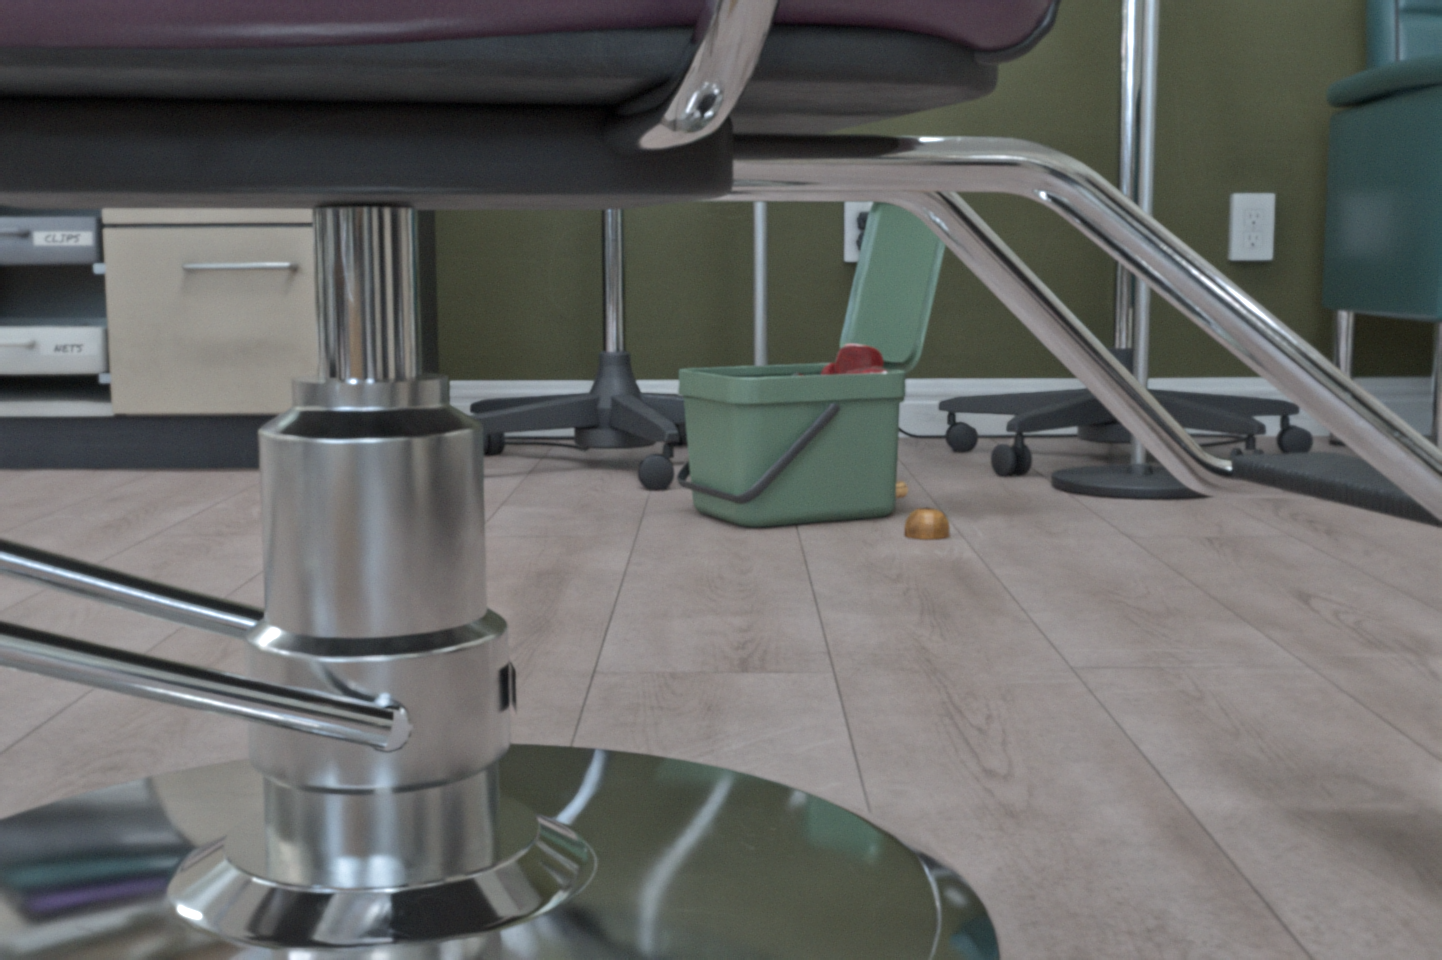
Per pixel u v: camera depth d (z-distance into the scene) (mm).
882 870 872
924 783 1119
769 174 745
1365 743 1205
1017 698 1329
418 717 775
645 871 840
